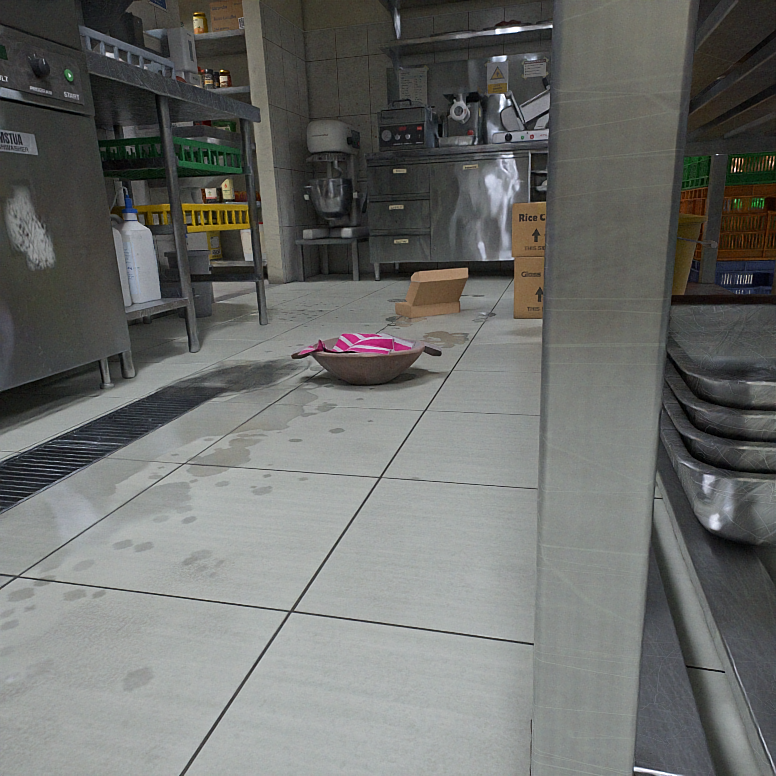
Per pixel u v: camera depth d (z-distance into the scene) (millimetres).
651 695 312
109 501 1069
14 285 1427
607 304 203
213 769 541
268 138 4275
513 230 2624
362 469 1159
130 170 2317
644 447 213
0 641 721
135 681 648
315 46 4749
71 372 2025
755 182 2106
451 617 727
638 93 185
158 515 1010
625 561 226
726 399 405
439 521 953
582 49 186
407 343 1821
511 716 583
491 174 4046
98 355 1691
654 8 179
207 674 653
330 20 4674
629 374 208
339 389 1703
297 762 544
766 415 385
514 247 2642
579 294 205
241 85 4974
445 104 4616
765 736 287
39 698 632
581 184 196
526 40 4334
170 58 3051
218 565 856
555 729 253
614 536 224
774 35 592
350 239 4438
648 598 387
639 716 299
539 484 228
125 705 617
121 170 2202
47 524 996
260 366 2008
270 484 1110
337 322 2788
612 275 201
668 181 189
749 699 308
